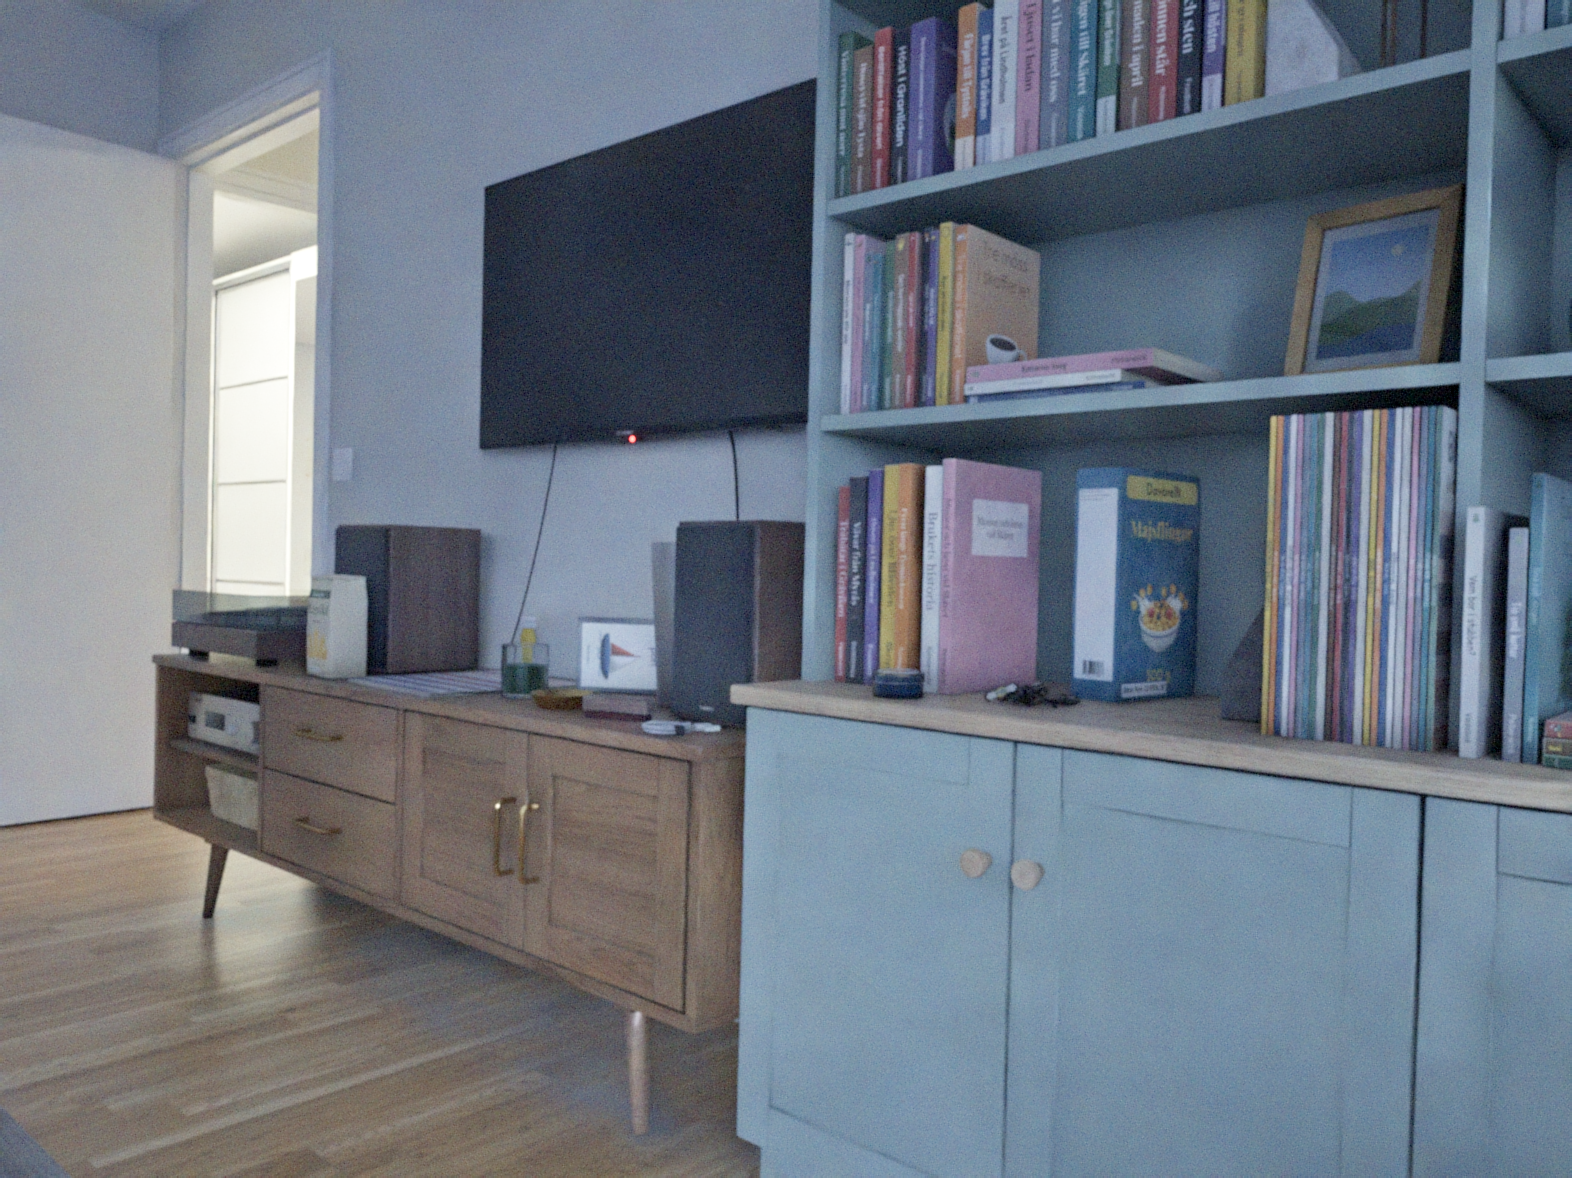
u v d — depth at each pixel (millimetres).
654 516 2330
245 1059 1949
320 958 2448
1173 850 1186
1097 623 1472
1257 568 1537
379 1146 1672
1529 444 1260
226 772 2665
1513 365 1096
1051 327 1734
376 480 3020
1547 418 1324
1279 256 1520
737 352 2074
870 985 1435
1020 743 1294
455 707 1937
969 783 1336
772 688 1531
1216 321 1574
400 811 2060
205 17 3706
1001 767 1309
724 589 1732
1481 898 1001
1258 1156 1130
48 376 3562
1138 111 1363
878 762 1420
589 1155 1662
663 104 2318
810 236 1965
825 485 1655
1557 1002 971
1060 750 1261
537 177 2453
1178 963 1182
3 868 3075
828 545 1663
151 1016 2120
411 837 2036
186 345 3897
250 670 2433
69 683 3630
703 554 1769
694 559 1785
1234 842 1146
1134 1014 1213
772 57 2130
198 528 3941
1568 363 1068
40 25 3689
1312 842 1099
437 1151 1662
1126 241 1658
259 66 3461
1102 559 1468
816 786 1493
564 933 1760
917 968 1390
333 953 2481
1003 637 1591
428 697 2036
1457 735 1122
